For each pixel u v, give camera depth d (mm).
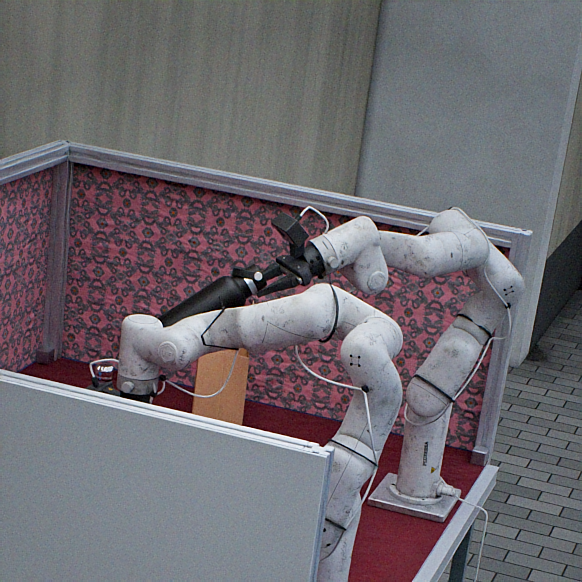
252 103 5723
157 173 4043
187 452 2426
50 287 4250
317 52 6294
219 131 5476
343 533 2834
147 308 4226
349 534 2940
